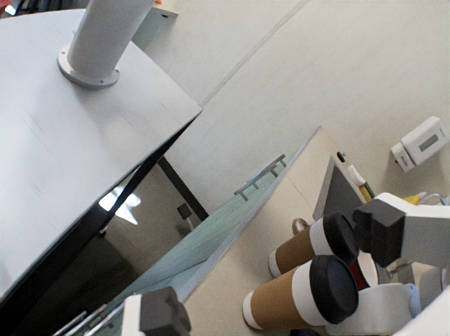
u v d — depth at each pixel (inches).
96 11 10.99
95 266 35.59
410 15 26.13
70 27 15.77
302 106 39.52
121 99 15.67
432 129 27.28
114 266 37.94
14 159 8.58
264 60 39.95
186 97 21.39
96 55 12.95
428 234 2.22
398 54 29.36
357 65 33.15
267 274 11.29
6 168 8.10
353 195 31.49
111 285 35.46
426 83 28.46
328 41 34.02
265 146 44.93
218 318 8.19
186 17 43.73
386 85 31.89
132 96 16.61
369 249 2.91
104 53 13.09
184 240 38.82
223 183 51.83
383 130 34.22
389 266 25.89
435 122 26.84
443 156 30.00
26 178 8.66
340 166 32.91
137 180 27.84
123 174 12.66
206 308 8.16
